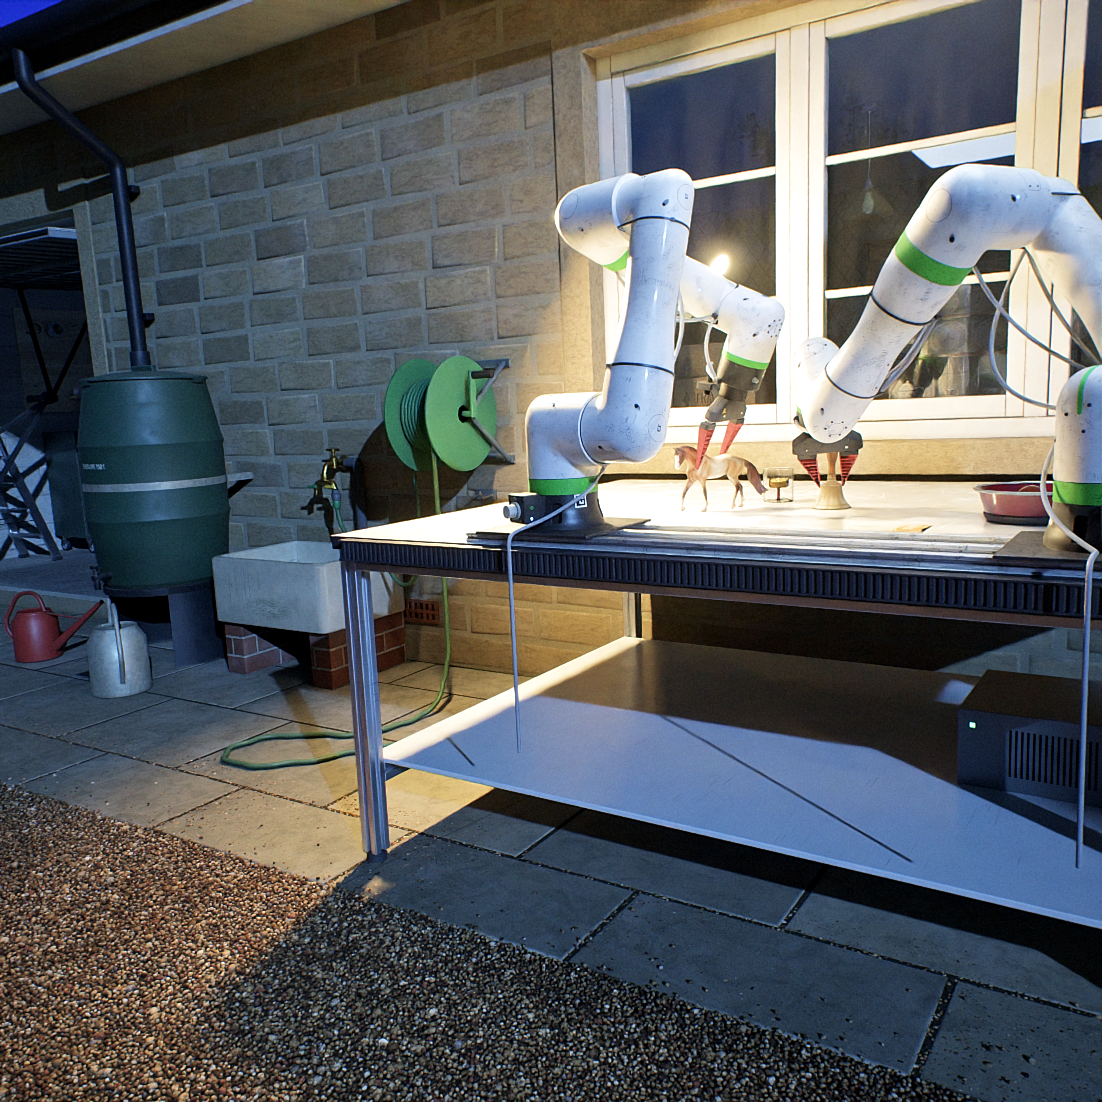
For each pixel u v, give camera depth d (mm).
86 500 3944
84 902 2109
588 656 2965
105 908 2067
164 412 3855
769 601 1574
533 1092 1463
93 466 3860
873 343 1688
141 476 3833
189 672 3905
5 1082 1547
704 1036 1566
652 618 3298
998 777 1874
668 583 1625
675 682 2658
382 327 3743
